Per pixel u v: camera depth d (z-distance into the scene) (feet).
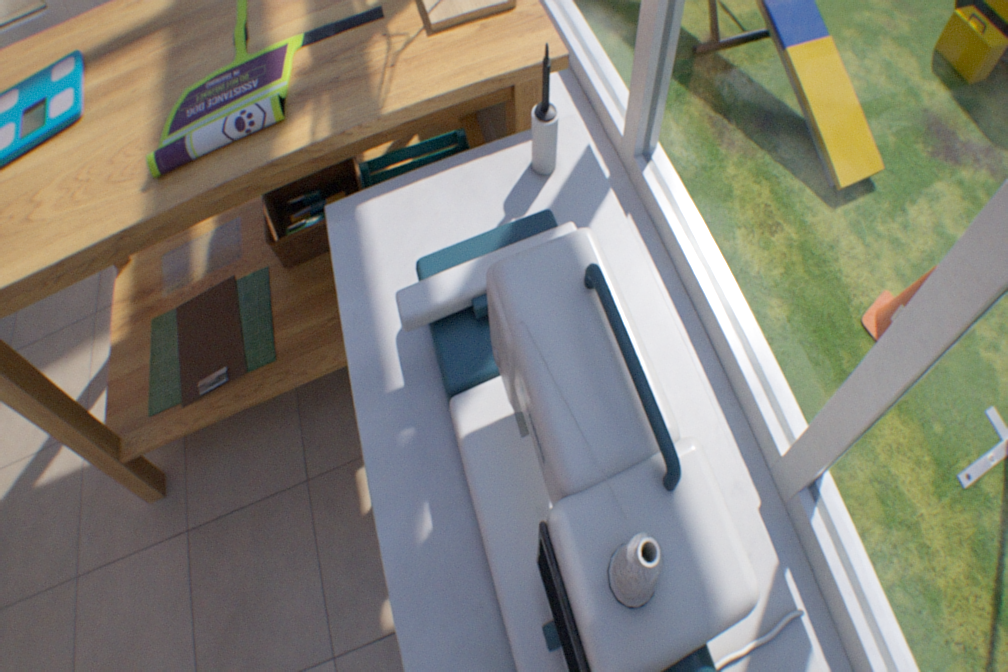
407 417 2.658
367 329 2.878
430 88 3.196
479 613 2.263
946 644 4.323
